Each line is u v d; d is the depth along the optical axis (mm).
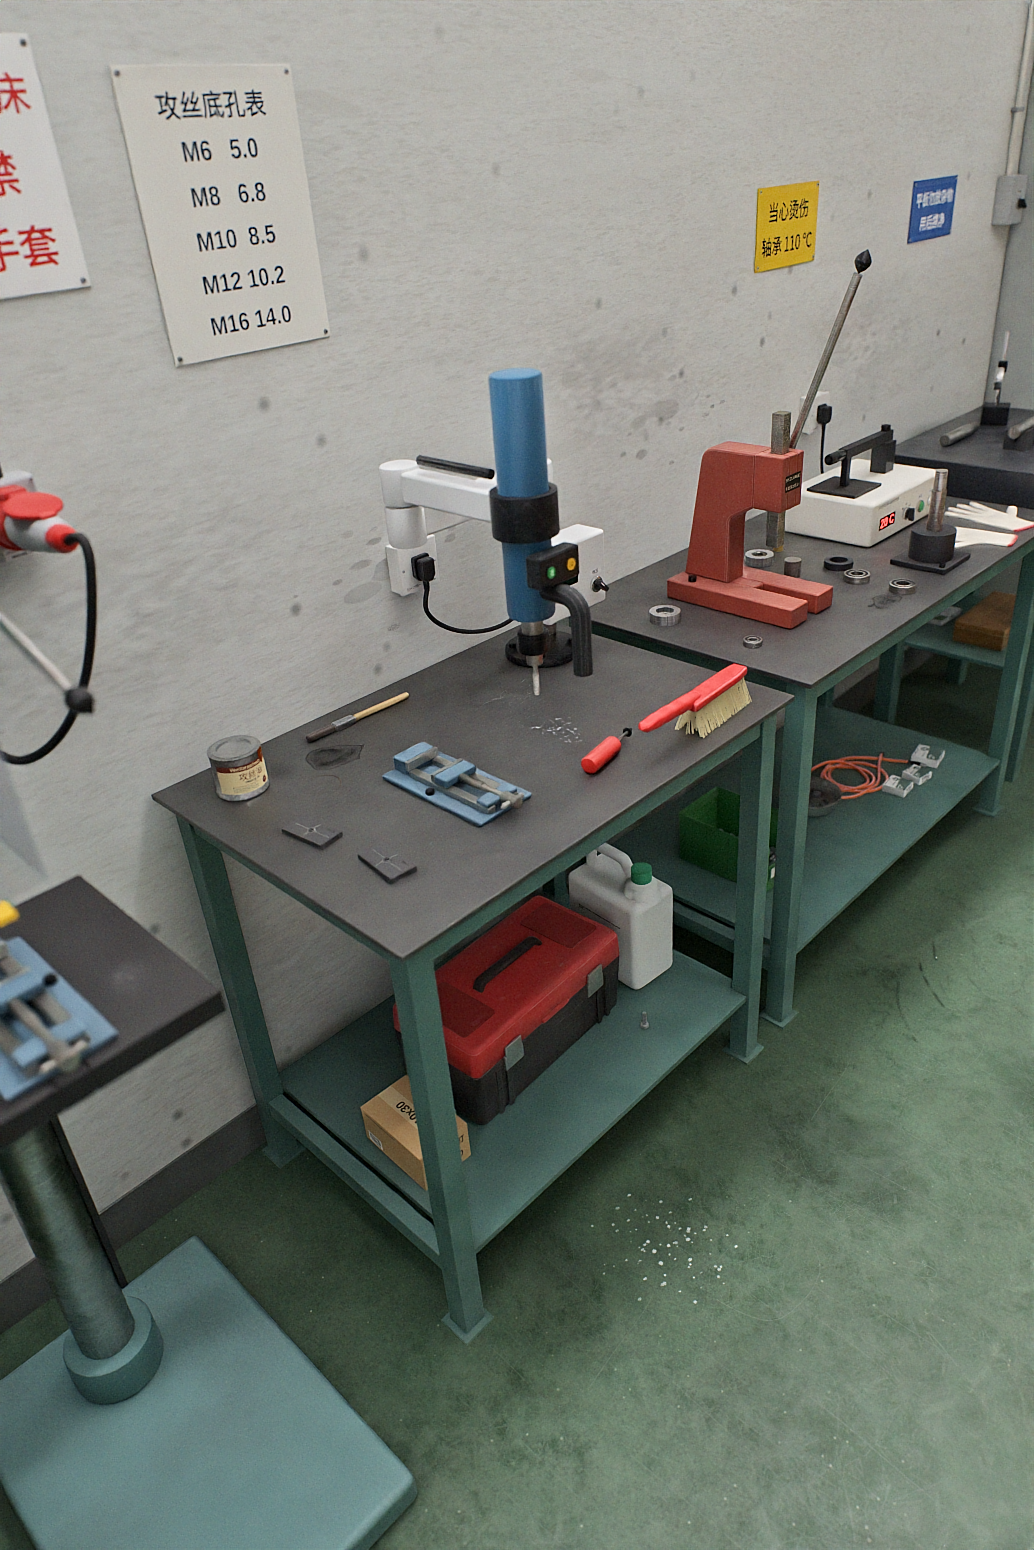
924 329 2916
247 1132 1990
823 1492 1450
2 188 1222
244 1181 1957
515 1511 1455
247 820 1524
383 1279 1768
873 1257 1746
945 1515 1417
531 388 1333
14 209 1237
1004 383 3268
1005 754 2738
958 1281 1700
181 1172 1901
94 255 1320
